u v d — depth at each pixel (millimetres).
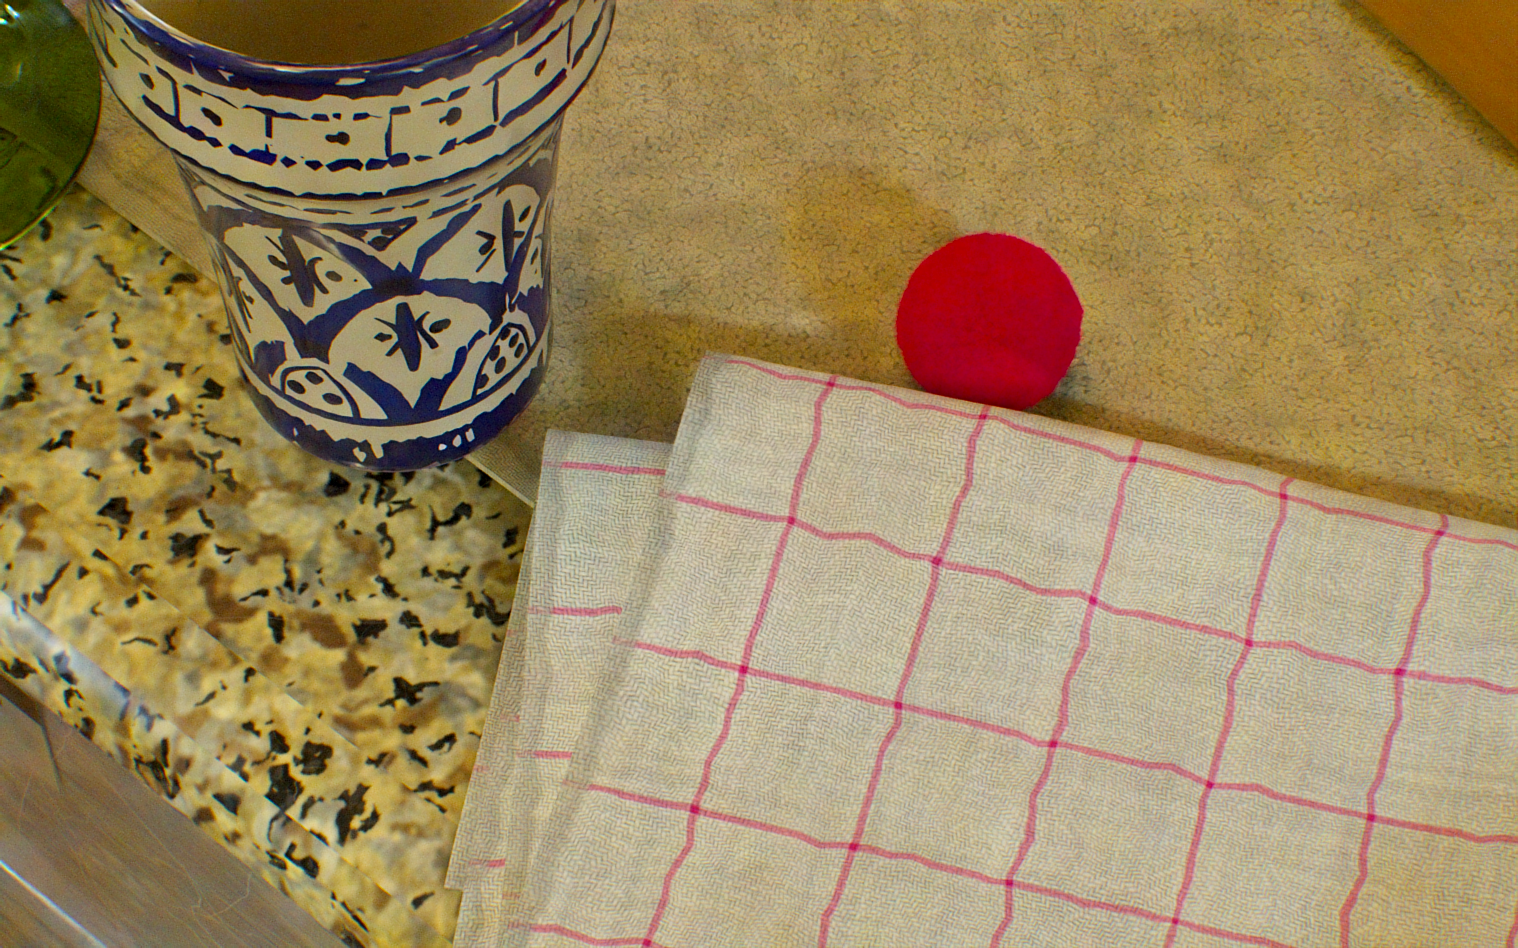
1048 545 599
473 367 601
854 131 661
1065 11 677
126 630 609
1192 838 576
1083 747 584
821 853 576
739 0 677
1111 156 659
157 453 626
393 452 613
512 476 621
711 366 610
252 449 626
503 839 583
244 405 631
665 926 568
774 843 577
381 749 595
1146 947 566
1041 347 608
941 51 671
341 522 618
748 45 672
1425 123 663
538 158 565
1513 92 642
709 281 643
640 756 585
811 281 643
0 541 619
